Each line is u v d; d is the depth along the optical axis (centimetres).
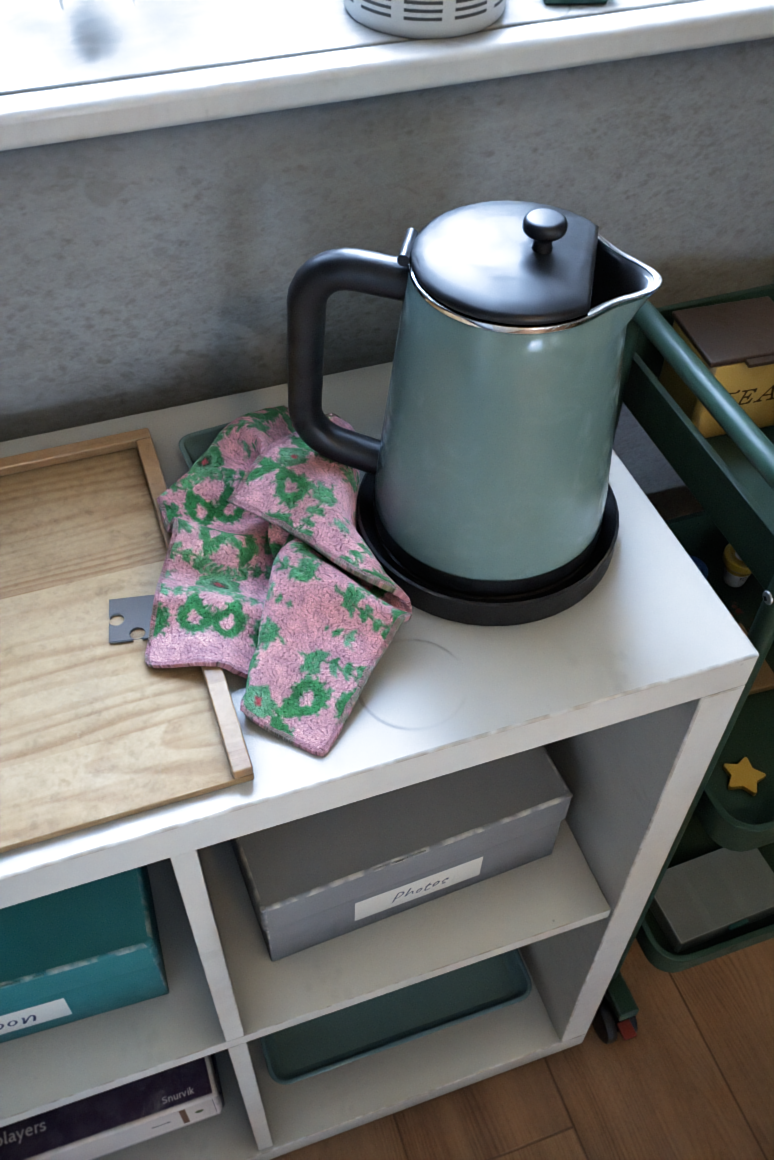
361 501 74.4
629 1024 123.1
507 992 123.8
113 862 61.0
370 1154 118.8
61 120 65.2
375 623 66.9
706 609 71.3
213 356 85.1
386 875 88.4
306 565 67.6
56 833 59.6
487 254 58.4
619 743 85.6
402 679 67.3
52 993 83.6
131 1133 106.6
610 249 61.1
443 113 76.5
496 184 82.2
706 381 74.1
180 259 77.9
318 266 61.5
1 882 58.6
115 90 66.1
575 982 112.0
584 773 94.7
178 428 82.4
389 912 95.0
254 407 84.1
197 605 67.6
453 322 57.2
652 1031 127.9
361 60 69.3
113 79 67.4
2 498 76.3
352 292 85.0
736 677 70.2
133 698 65.3
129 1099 106.8
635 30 73.6
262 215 77.6
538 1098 122.8
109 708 64.8
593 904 96.8
